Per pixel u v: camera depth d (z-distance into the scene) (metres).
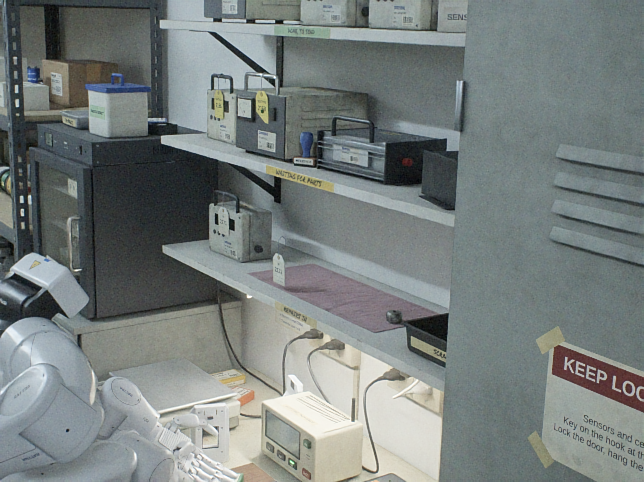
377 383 2.105
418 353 1.604
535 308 1.062
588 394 1.011
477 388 1.156
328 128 1.926
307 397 2.047
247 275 2.071
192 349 2.477
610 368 0.983
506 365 1.110
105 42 3.165
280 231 2.374
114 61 3.120
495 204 1.096
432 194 1.547
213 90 2.190
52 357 1.235
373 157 1.682
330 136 1.790
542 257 1.045
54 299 1.381
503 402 1.121
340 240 2.162
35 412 1.161
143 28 2.907
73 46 3.411
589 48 0.961
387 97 1.965
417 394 1.891
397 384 1.995
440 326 1.670
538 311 1.059
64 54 3.496
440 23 1.453
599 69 0.954
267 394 2.367
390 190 1.625
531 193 1.048
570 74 0.985
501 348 1.114
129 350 2.372
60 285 1.378
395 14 1.601
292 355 2.392
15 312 1.366
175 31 2.731
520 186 1.060
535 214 1.046
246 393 2.312
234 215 2.168
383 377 1.955
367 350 1.658
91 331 2.300
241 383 2.428
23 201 2.628
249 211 2.178
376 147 1.684
